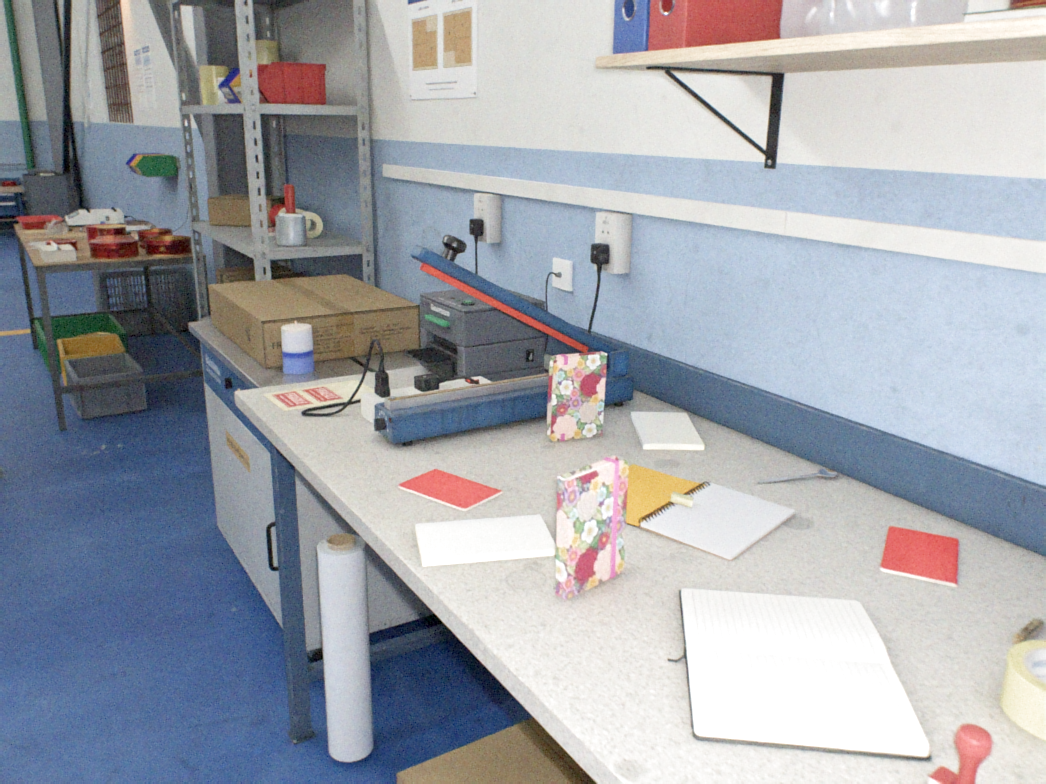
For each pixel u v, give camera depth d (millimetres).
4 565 2784
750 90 1509
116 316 5615
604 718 836
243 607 2564
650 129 1742
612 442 1560
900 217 1298
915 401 1319
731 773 768
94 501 3256
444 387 1724
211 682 2221
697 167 1644
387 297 2486
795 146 1444
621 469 1059
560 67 1970
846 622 981
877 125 1309
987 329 1208
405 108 2680
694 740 808
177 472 3532
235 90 2953
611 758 784
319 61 3249
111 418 4153
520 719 2100
